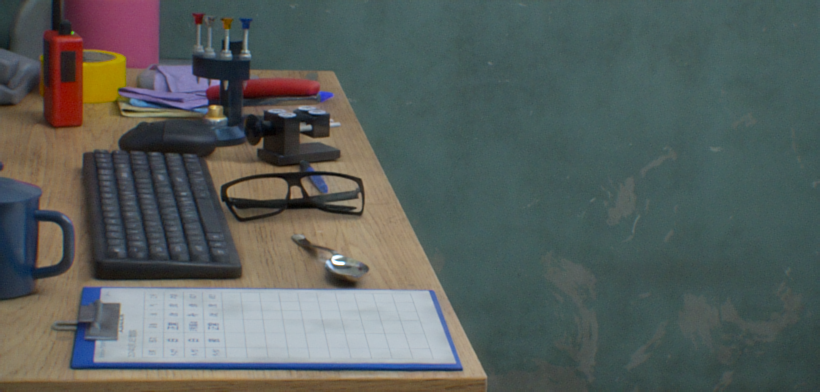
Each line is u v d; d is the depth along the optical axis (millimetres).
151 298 2040
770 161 3718
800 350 3805
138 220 2224
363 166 2585
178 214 2284
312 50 3575
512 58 3620
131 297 2040
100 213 2260
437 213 3666
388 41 3587
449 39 3599
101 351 1888
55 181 2461
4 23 3503
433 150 3640
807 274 3774
